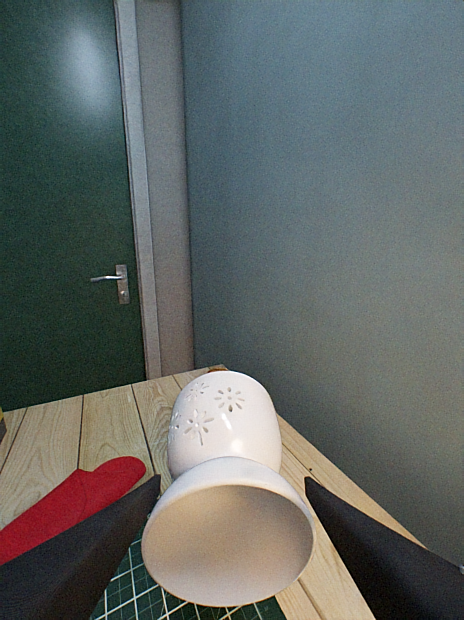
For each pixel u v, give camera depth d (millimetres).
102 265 1024
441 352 340
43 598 60
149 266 1090
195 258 1116
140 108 958
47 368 1011
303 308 560
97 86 901
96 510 325
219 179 838
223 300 914
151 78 967
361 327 440
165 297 1165
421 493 383
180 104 1030
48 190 899
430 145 325
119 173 986
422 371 363
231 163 760
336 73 429
